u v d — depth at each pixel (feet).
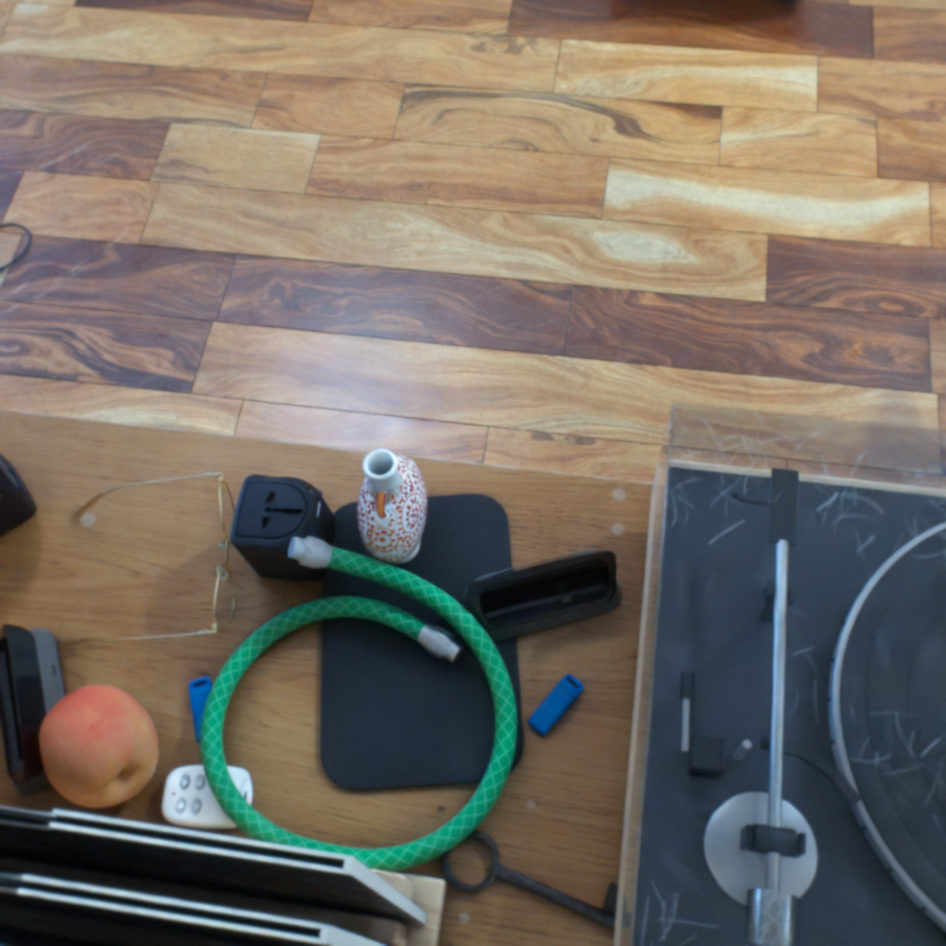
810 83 6.716
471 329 6.019
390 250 6.298
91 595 2.727
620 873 2.251
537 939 2.314
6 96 7.031
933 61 6.746
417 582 2.564
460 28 7.095
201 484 2.854
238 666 2.568
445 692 2.553
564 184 6.454
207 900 2.121
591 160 6.527
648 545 2.558
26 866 2.168
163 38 7.199
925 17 6.920
